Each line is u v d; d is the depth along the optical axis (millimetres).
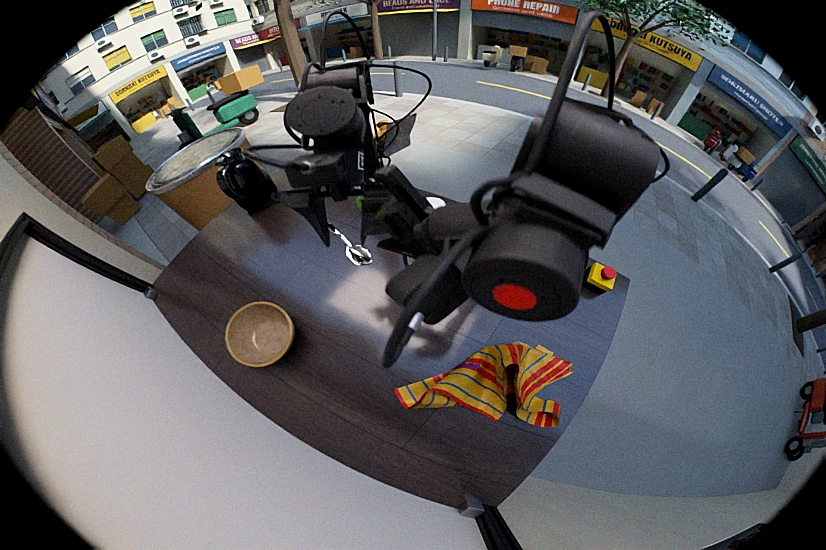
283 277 599
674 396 1010
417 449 422
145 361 302
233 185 565
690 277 1401
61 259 219
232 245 652
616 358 1172
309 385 483
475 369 464
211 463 194
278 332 527
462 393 432
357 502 271
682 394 1005
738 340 1107
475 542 208
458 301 183
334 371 498
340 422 448
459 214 183
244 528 104
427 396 413
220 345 518
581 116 79
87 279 298
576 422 1026
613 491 757
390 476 391
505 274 115
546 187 104
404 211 193
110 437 98
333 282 590
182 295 580
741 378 940
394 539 186
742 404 816
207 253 644
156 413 209
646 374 1108
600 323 532
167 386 294
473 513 313
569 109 81
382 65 203
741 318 1196
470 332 533
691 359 1109
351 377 493
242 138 762
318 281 592
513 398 466
